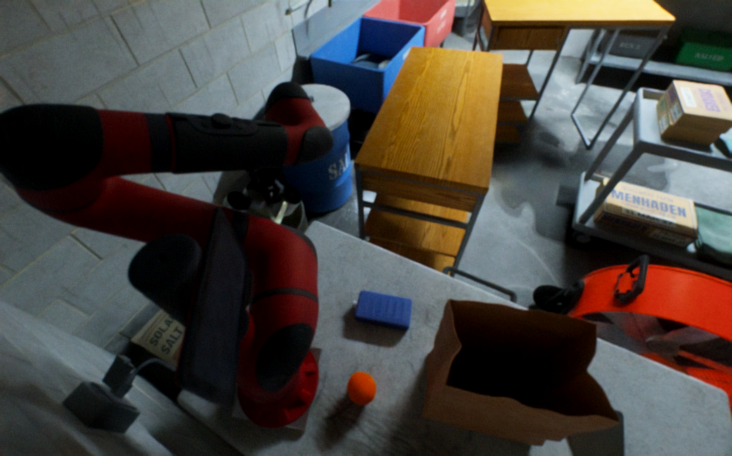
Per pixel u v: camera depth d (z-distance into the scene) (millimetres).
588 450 734
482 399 534
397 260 1084
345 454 756
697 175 2422
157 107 1442
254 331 566
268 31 1862
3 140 360
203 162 493
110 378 704
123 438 702
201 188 1822
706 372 1378
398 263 1076
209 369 408
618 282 1227
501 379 835
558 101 3127
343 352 903
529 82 2488
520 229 2188
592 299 1291
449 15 2736
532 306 1843
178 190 1690
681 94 1491
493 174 2536
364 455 753
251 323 554
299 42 2108
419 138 1310
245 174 2106
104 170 424
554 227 2185
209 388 402
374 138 1325
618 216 1866
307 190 2156
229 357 474
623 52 3079
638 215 1853
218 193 1951
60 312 1375
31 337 982
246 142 523
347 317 966
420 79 1608
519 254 2064
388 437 773
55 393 693
